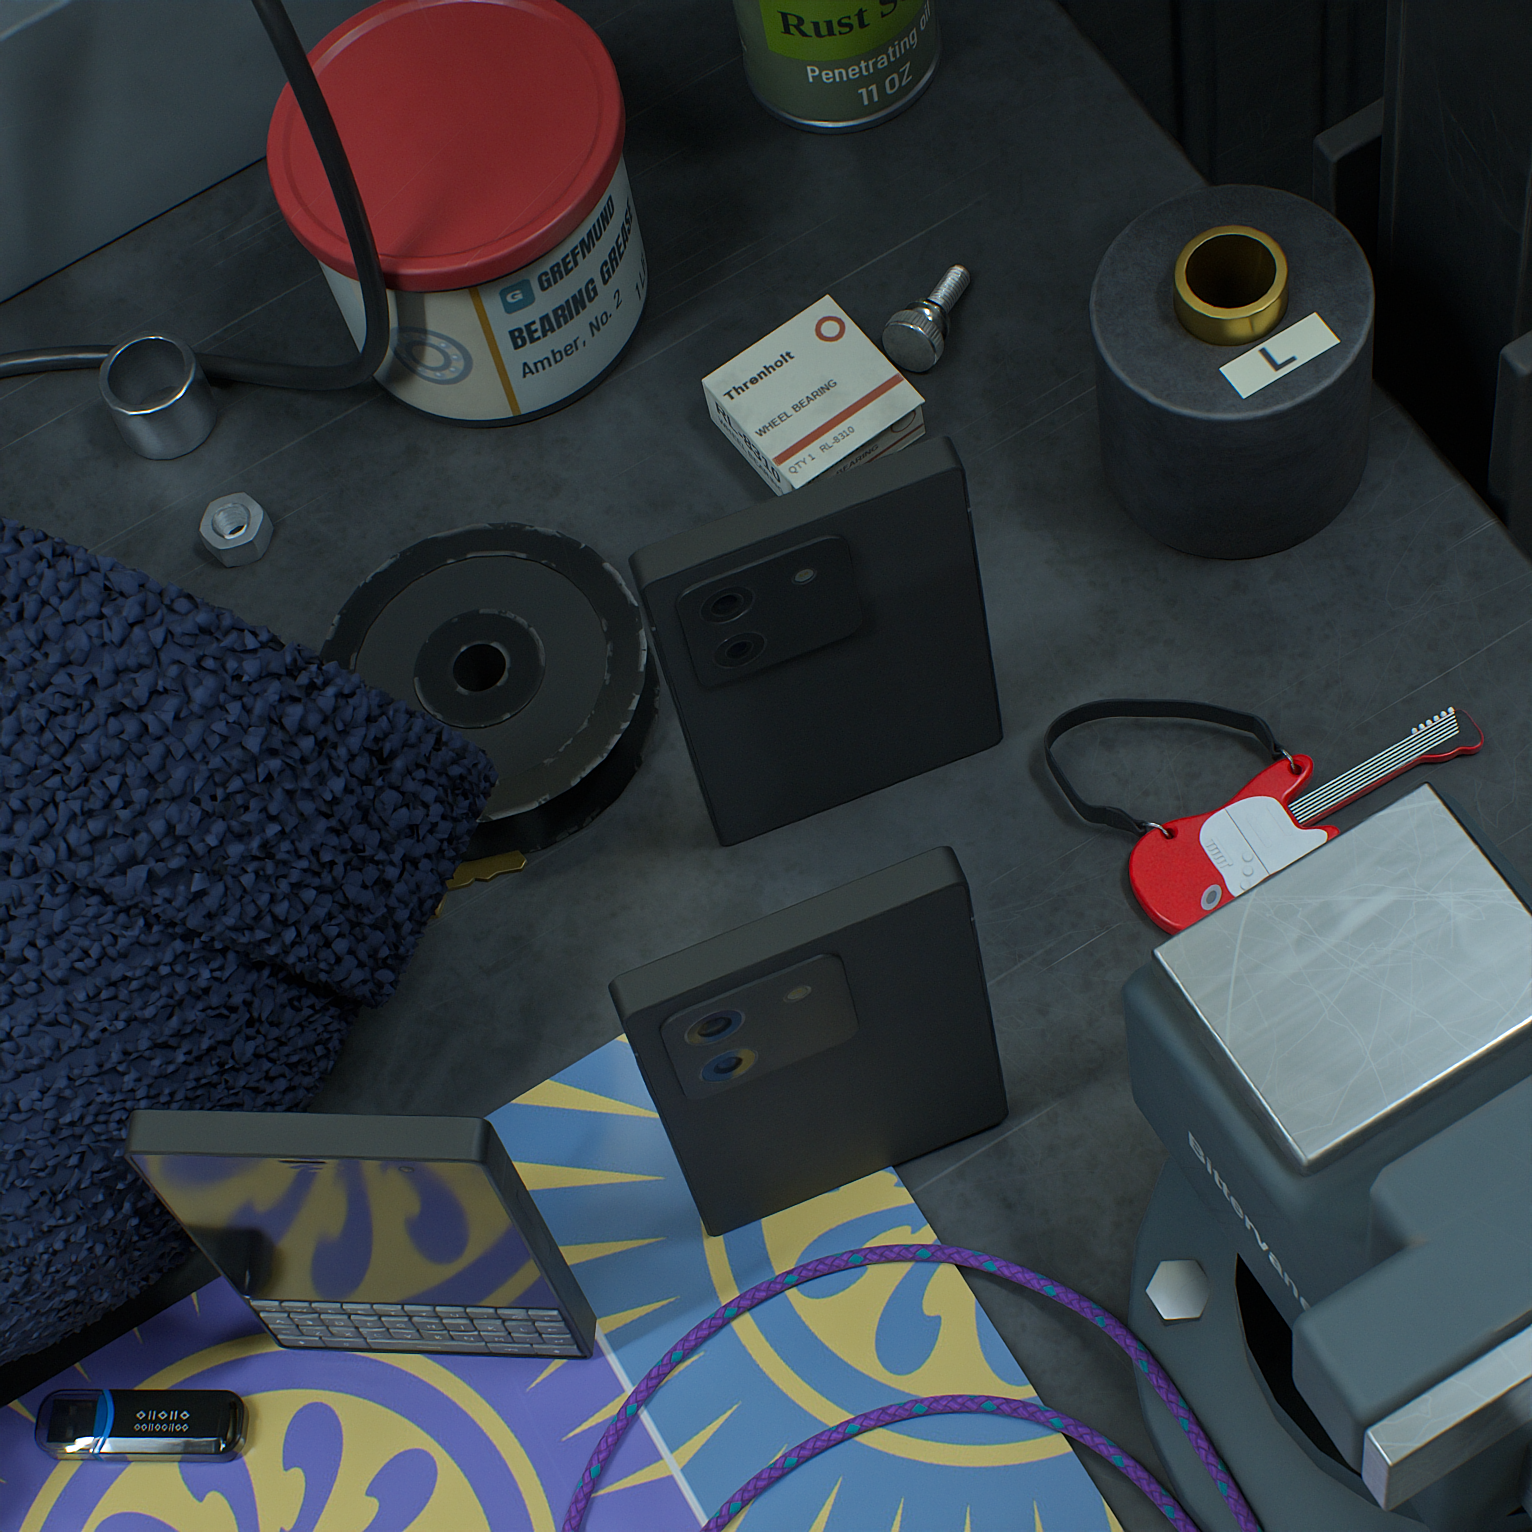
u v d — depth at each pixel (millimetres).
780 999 764
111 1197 782
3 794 756
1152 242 914
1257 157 1438
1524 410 917
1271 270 898
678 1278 862
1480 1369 633
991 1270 847
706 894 918
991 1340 841
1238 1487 798
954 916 763
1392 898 752
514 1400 853
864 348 974
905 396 964
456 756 820
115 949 766
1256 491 913
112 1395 861
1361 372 899
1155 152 1017
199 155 1054
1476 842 756
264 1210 776
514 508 990
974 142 1030
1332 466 919
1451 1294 641
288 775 777
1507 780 898
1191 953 753
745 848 923
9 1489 862
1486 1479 726
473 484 997
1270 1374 829
